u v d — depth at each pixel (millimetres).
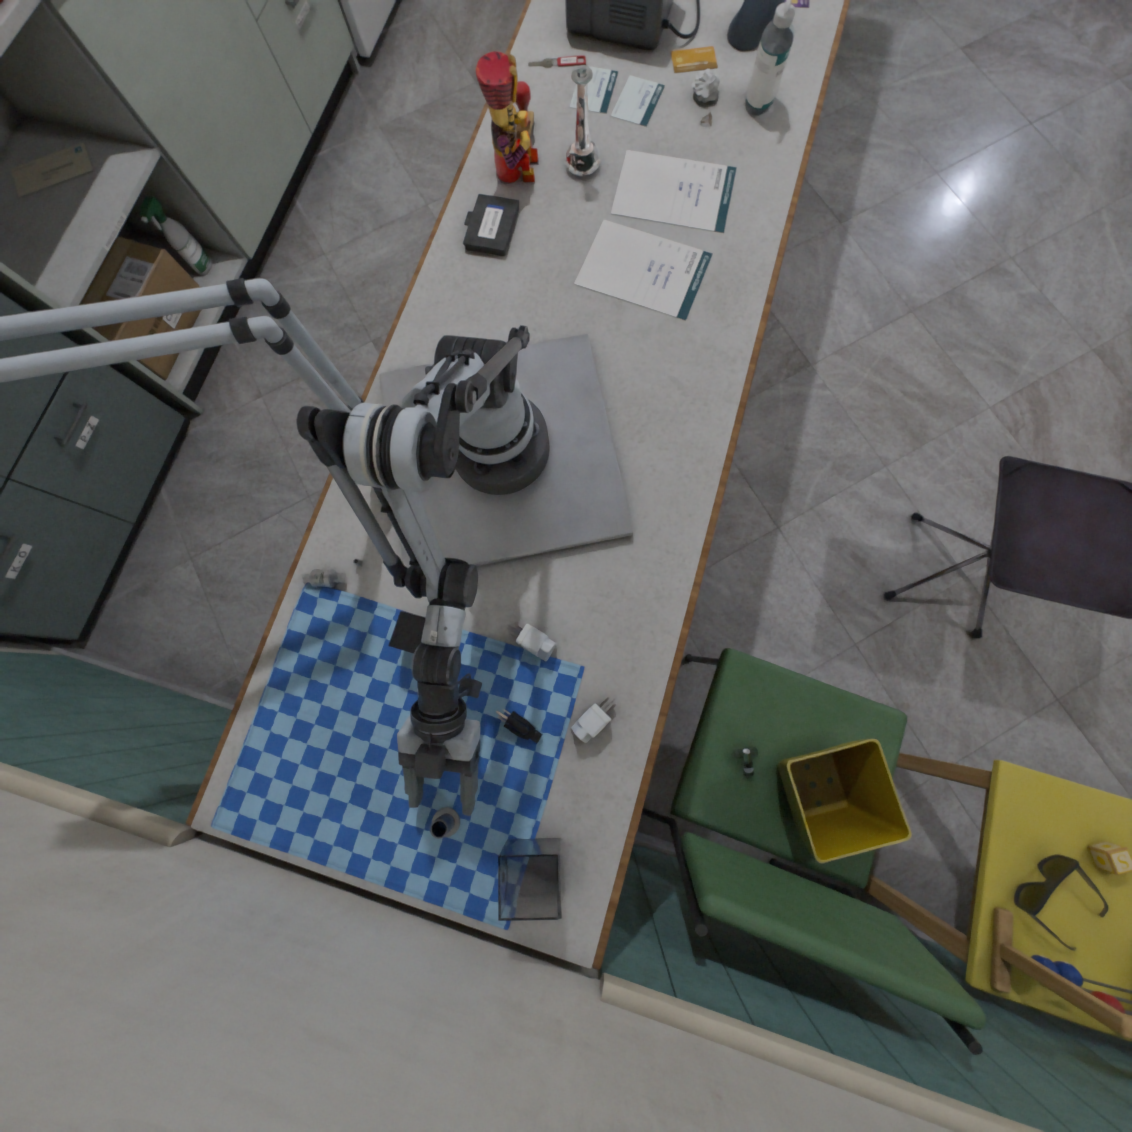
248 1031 467
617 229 943
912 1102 650
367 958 617
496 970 673
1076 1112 759
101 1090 382
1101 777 1594
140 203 1798
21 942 492
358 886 734
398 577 603
